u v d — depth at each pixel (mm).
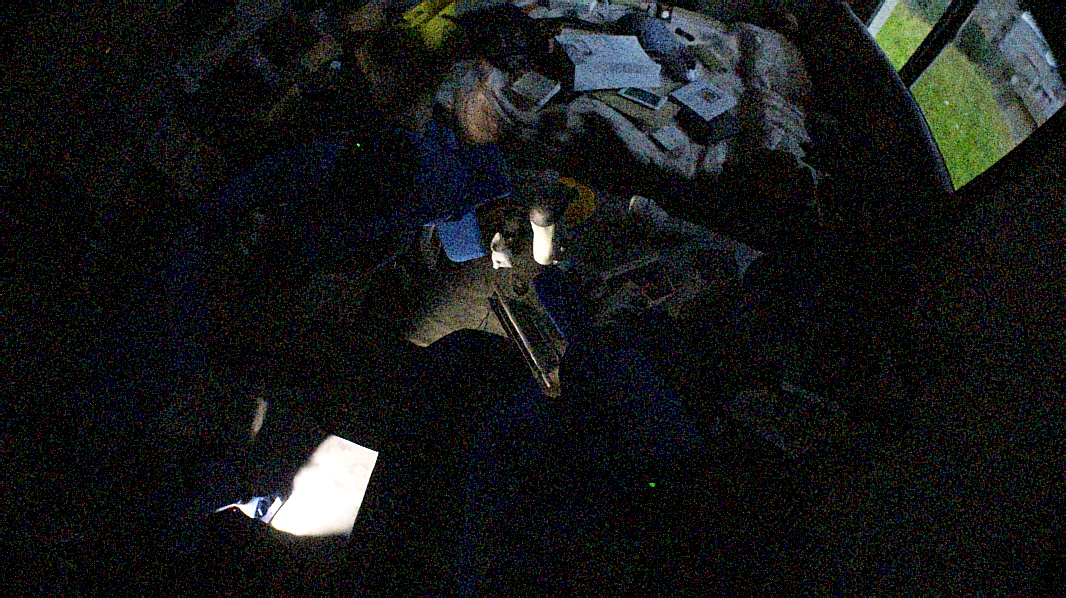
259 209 1178
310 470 587
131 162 1221
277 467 575
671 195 1203
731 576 1028
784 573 749
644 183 1200
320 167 240
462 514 108
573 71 1063
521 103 1195
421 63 1948
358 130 1762
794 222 381
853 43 743
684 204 1238
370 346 1487
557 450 201
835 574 515
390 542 90
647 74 1127
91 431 113
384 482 124
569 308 329
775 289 421
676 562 1136
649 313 293
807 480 926
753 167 342
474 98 1184
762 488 1190
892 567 312
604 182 1316
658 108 1111
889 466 539
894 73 553
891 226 332
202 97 1432
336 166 202
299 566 1174
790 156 304
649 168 1114
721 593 1009
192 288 183
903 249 334
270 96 2196
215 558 818
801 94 1088
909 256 323
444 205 282
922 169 494
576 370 265
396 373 1447
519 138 1237
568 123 1131
